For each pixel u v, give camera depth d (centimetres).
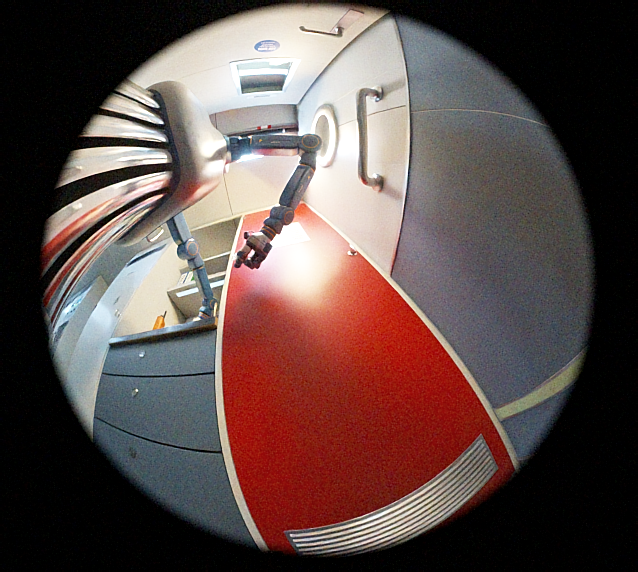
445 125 16.8
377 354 34.6
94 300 72.0
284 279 57.6
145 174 11.0
